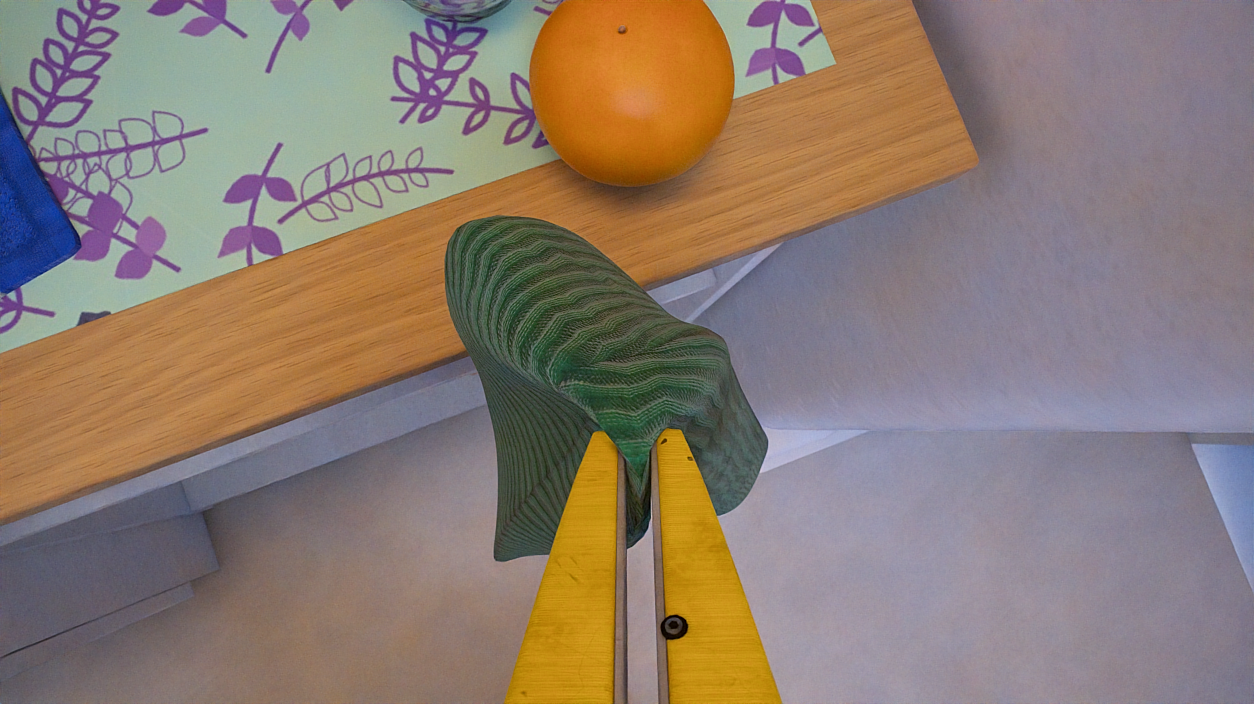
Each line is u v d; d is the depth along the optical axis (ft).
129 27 0.983
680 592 0.351
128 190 0.962
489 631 3.458
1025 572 3.604
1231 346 0.805
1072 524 3.638
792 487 3.591
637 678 3.468
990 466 3.647
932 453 3.640
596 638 0.334
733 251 0.998
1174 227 0.818
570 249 0.591
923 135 1.024
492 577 3.482
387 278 0.969
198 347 0.949
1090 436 3.687
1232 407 0.867
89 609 2.498
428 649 3.437
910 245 1.368
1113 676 3.574
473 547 3.492
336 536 3.467
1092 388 1.052
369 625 3.435
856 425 2.080
